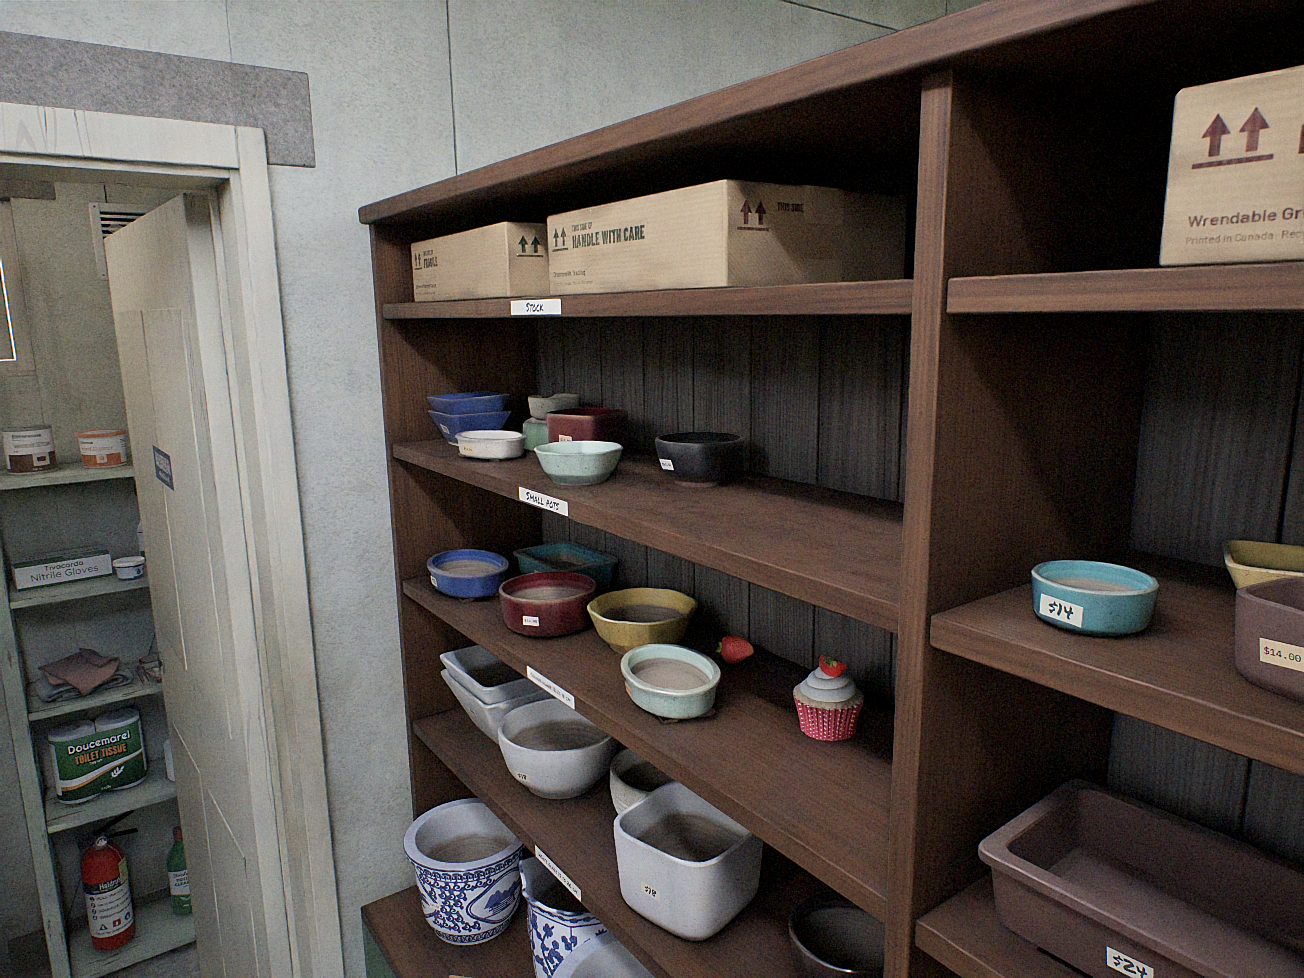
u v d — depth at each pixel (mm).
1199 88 418
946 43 481
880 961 881
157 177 1198
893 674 927
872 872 655
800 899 991
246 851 1612
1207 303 409
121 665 2465
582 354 1354
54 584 2300
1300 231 392
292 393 1306
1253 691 444
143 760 2523
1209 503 656
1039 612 540
